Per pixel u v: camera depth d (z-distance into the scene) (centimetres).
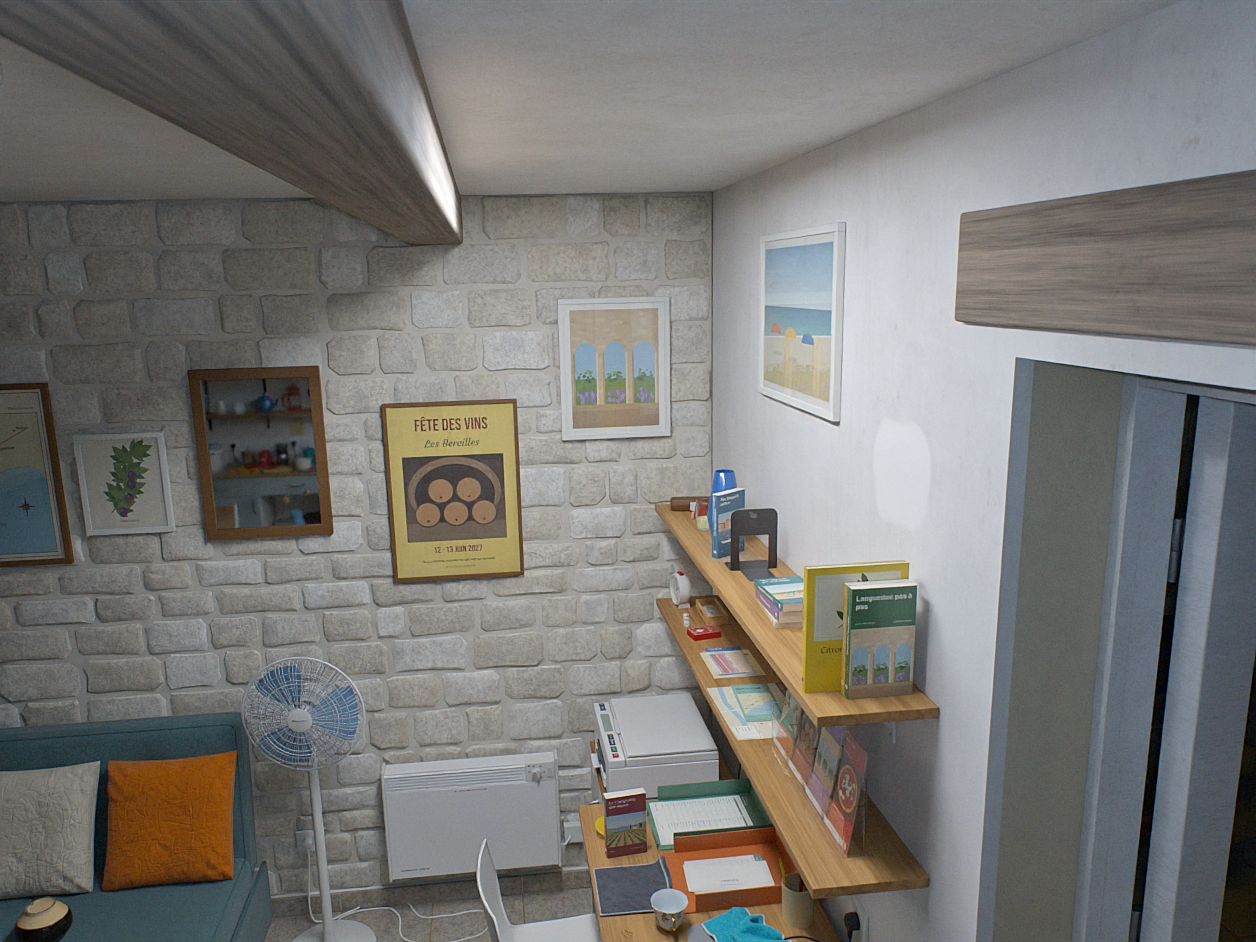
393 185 120.6
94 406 298.7
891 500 180.2
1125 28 109.3
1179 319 100.8
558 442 319.2
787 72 130.7
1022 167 131.4
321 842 312.0
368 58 59.3
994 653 145.1
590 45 112.9
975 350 146.4
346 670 327.3
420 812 330.0
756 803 272.0
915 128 162.9
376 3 65.8
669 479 326.7
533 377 313.8
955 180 150.1
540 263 306.7
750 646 279.9
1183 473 349.9
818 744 195.7
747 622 206.3
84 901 286.2
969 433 149.5
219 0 41.8
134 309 293.9
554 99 145.7
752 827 253.8
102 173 222.0
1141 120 107.4
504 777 331.3
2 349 292.4
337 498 314.1
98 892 290.4
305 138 81.0
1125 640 142.2
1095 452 140.1
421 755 337.1
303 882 341.6
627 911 227.0
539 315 309.9
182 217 290.5
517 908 343.2
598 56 118.5
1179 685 142.8
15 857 286.9
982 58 125.2
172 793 294.4
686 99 148.5
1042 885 155.0
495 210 300.9
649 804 273.1
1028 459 139.0
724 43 113.6
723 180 273.4
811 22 105.2
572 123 168.3
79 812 292.3
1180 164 101.8
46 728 307.8
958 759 158.4
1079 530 142.4
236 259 294.7
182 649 318.4
